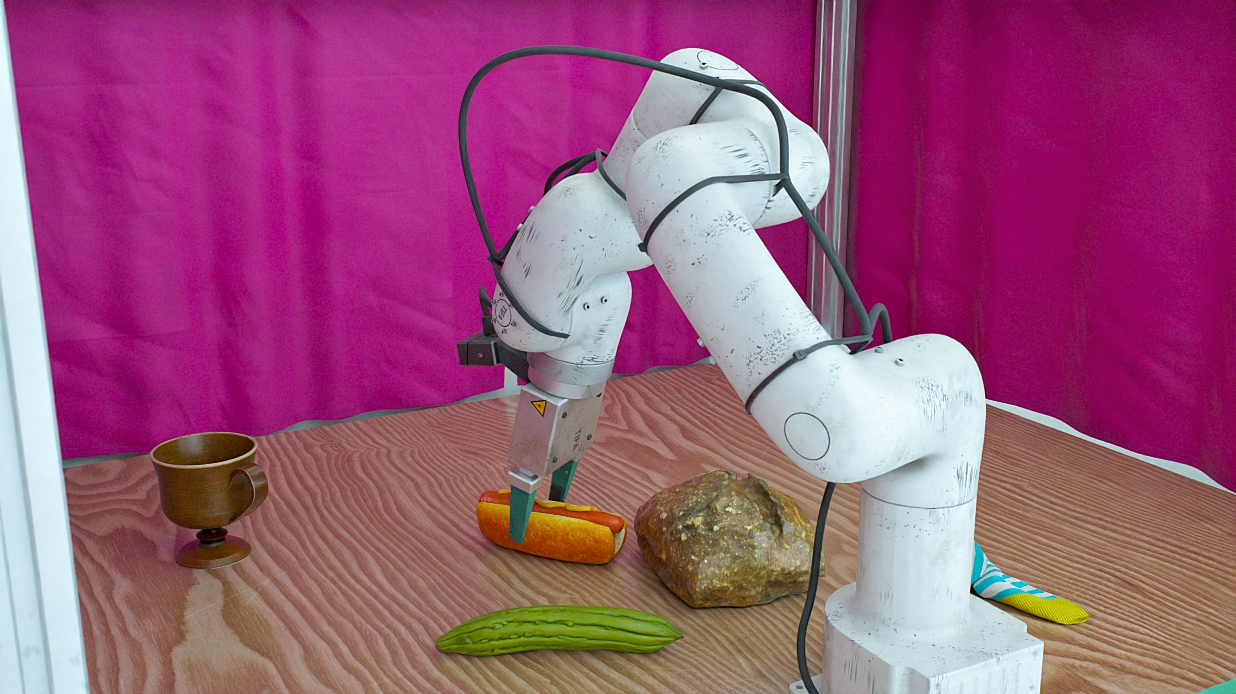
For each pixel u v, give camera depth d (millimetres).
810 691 951
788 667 1024
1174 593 1148
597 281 1100
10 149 510
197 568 1202
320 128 1529
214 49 1453
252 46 1469
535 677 1010
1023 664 899
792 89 1837
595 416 1212
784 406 817
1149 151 1423
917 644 902
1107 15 1461
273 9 1484
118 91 1410
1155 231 1433
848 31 1797
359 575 1188
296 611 1120
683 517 1142
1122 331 1487
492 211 1673
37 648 568
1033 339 1629
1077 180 1538
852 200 1881
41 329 530
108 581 1179
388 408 1660
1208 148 1379
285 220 1547
